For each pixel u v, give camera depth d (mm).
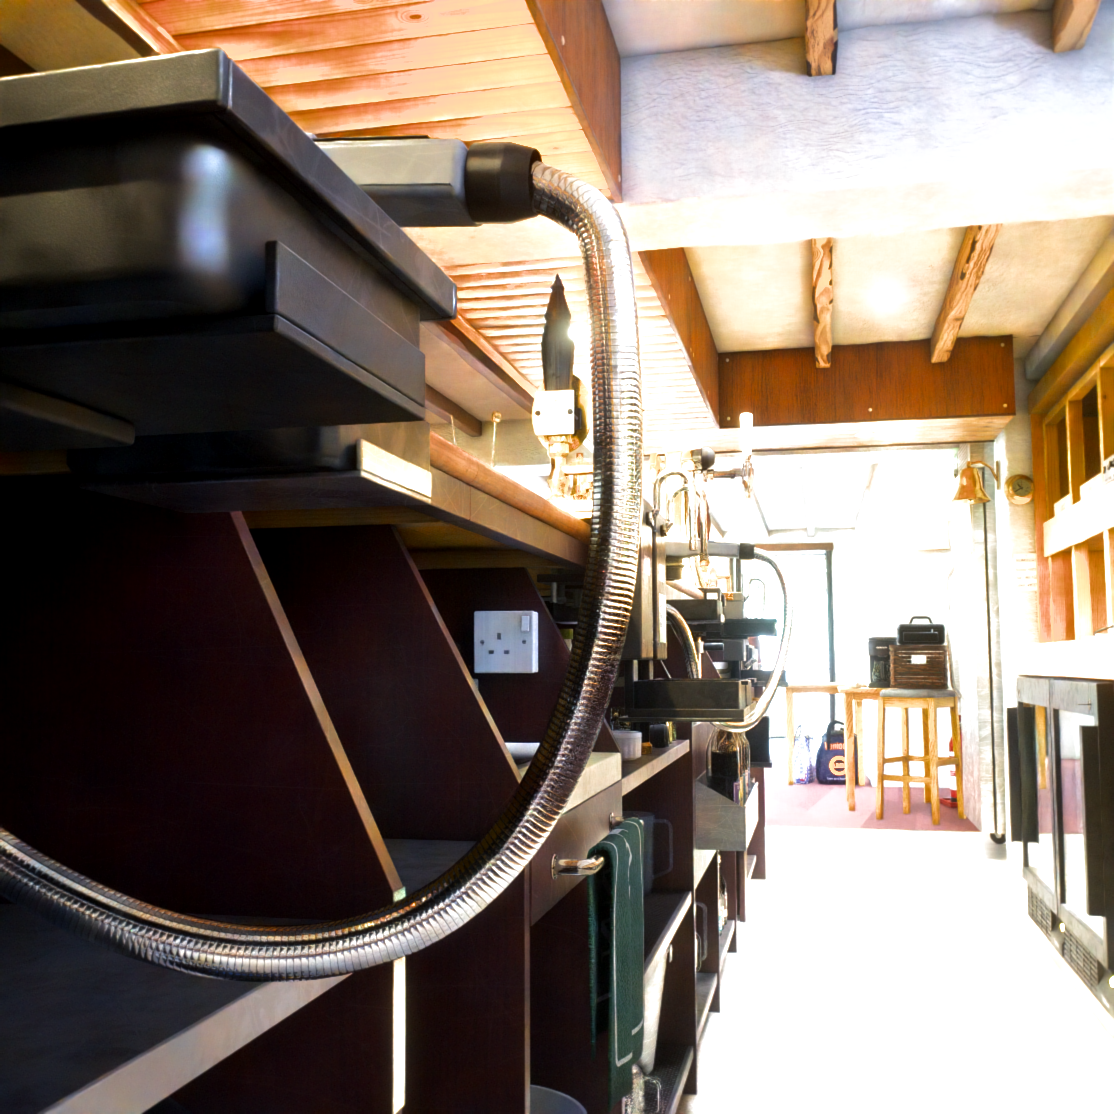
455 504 1093
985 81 2374
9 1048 511
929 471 8151
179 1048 528
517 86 2022
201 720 801
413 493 546
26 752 829
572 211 509
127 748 812
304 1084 764
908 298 4268
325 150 525
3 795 830
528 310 3313
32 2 2499
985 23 2383
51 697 828
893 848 5750
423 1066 1103
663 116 2518
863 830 6370
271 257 257
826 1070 2628
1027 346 4913
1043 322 4558
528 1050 1095
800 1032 2900
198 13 1786
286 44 1878
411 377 340
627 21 2403
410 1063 1106
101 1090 470
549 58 1927
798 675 14268
